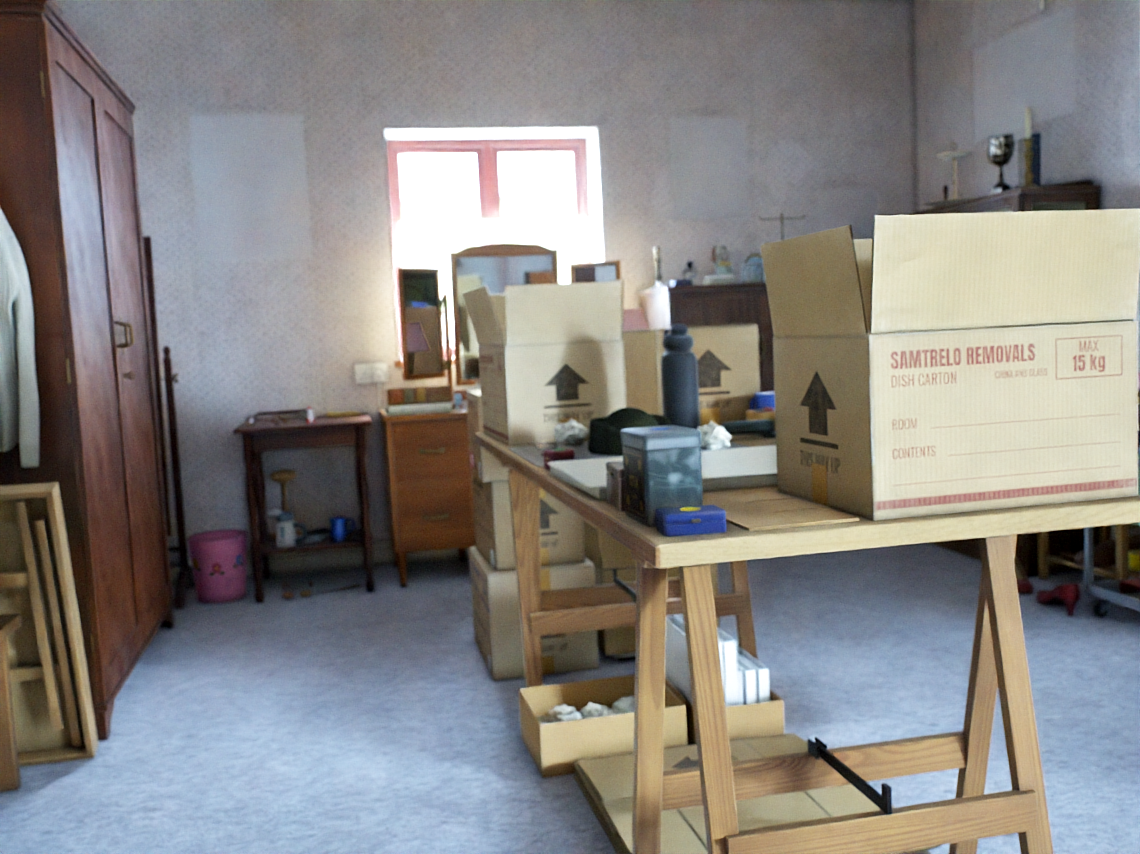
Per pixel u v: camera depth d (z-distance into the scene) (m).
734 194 5.194
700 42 5.103
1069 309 1.478
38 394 2.777
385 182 4.851
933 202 4.636
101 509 3.008
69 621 2.629
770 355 4.778
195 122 4.665
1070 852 2.027
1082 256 1.468
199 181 4.687
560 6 4.953
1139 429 3.817
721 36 5.122
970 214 1.417
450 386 4.856
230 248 4.734
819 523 1.432
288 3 4.707
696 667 1.558
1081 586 3.970
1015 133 4.588
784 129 5.222
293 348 4.822
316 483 4.888
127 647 3.190
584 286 2.663
